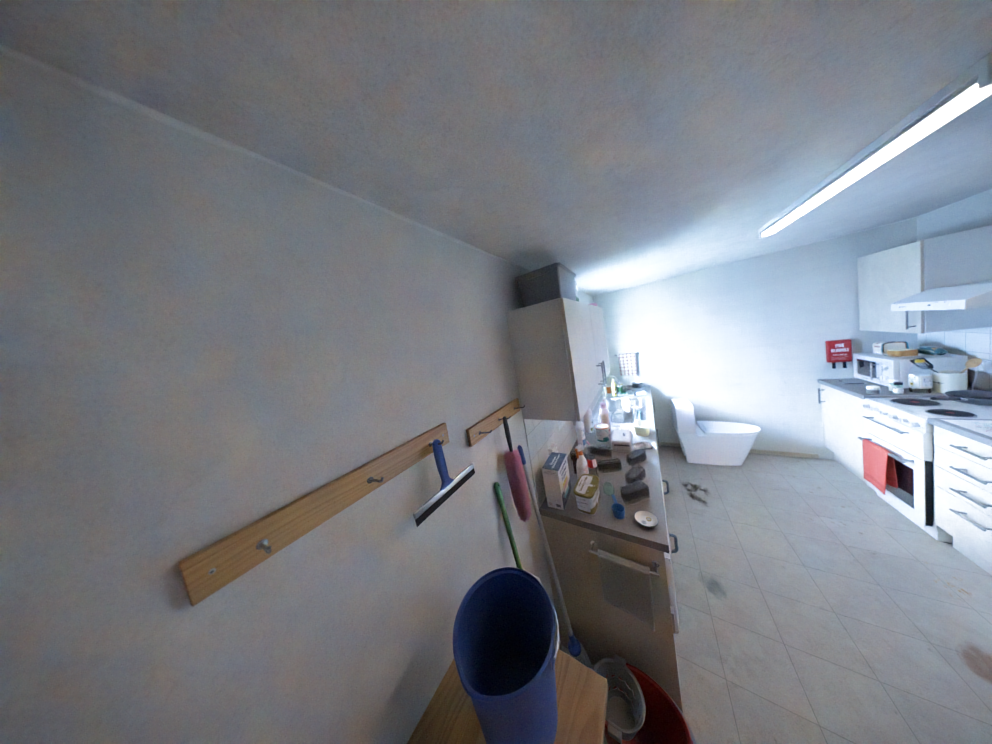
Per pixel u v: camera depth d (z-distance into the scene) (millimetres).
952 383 1712
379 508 583
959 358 1755
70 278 293
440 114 440
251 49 312
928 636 1176
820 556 1608
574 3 323
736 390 2804
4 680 244
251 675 384
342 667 488
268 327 443
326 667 466
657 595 1028
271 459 429
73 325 292
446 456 784
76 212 300
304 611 447
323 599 473
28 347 269
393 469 605
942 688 1025
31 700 254
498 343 1131
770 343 2587
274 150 453
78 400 290
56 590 269
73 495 282
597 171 682
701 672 1189
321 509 470
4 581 249
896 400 1785
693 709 1084
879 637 1201
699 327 2895
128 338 322
